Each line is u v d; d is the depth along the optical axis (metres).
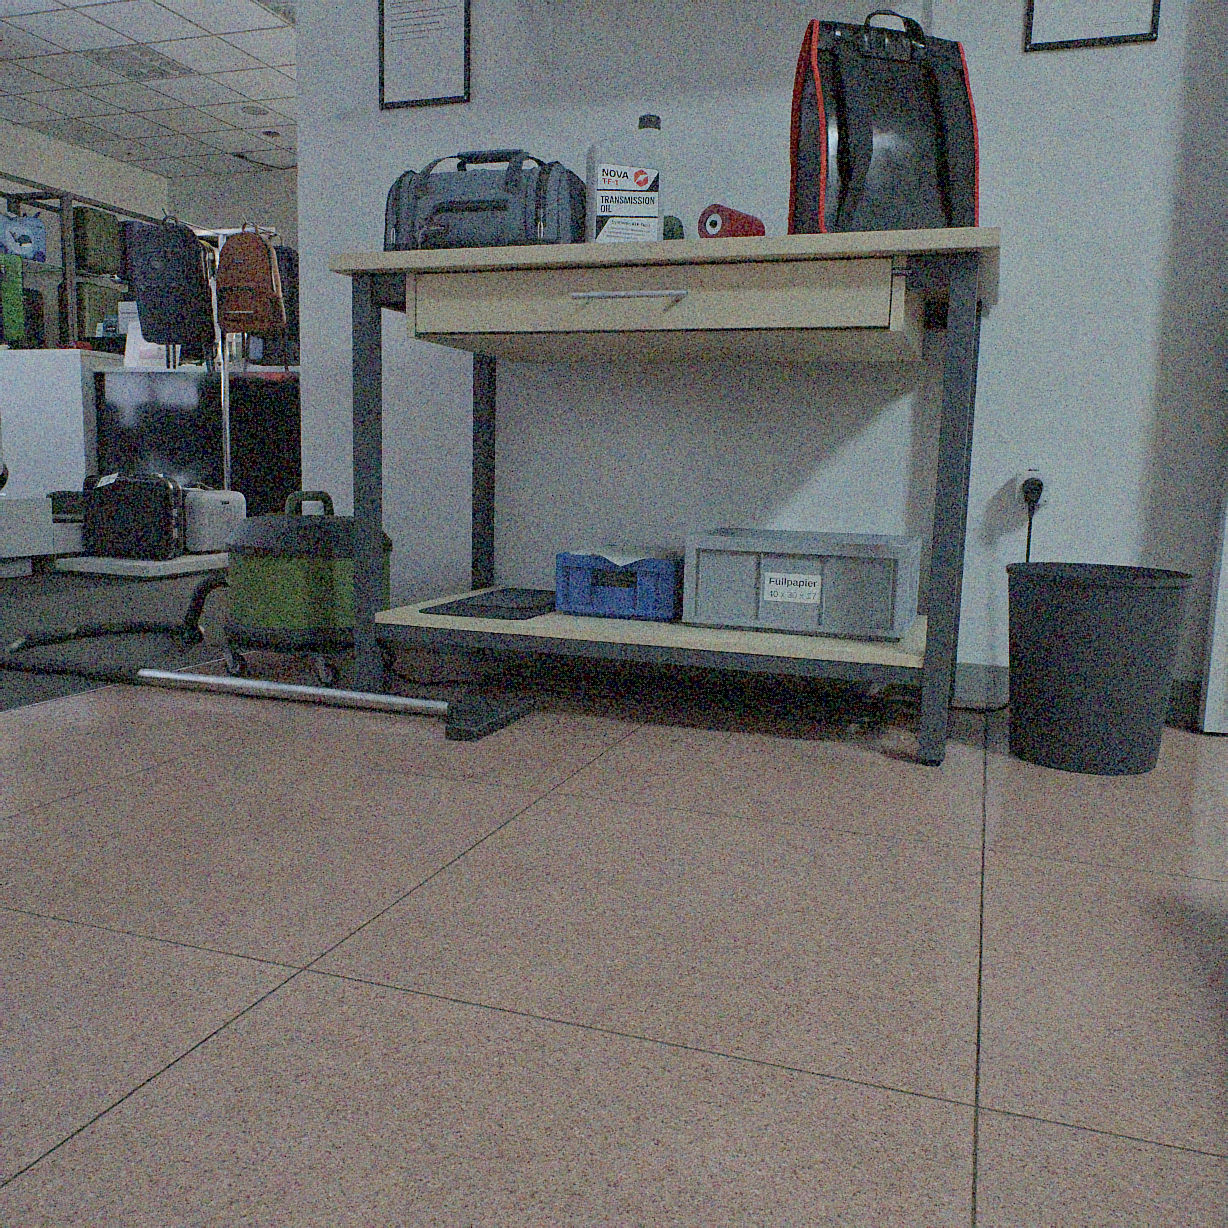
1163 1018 0.967
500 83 2.462
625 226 1.964
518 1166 0.740
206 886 1.203
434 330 1.966
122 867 1.251
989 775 1.727
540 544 2.570
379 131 2.573
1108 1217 0.705
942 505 1.710
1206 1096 0.846
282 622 2.220
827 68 1.808
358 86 2.577
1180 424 2.102
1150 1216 0.707
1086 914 1.191
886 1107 0.820
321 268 2.669
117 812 1.440
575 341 1.984
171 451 5.556
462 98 2.486
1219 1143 0.787
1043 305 2.154
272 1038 0.894
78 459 5.657
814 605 1.923
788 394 2.338
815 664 1.817
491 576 2.562
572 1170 0.738
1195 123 2.032
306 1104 0.804
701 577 1.984
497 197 1.972
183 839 1.346
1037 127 2.119
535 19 2.417
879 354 2.067
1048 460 2.186
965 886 1.262
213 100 8.496
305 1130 0.774
